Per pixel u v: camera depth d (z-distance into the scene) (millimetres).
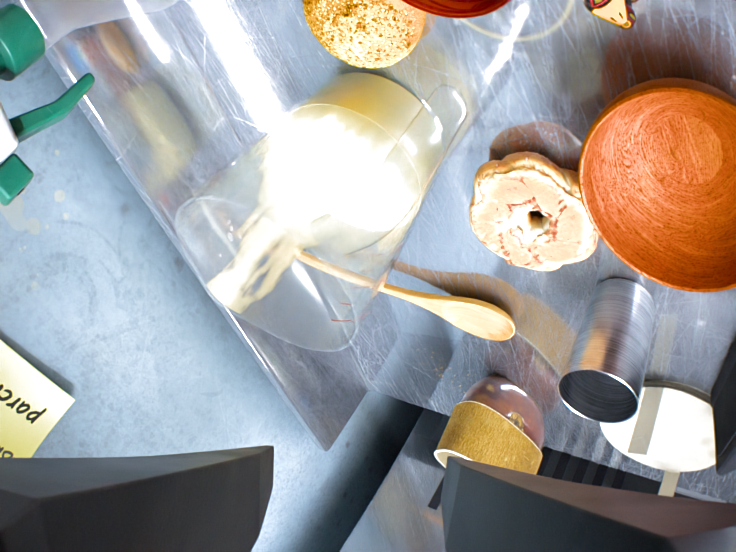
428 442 724
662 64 192
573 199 269
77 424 449
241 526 91
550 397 475
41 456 427
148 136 391
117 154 383
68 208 403
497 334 438
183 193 428
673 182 228
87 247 424
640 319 295
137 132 383
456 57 275
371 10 247
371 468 873
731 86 168
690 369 324
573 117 255
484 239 340
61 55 322
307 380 605
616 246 245
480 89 283
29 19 191
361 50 272
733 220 202
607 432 442
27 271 388
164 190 414
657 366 348
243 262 362
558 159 285
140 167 393
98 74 346
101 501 51
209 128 430
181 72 396
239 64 382
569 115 256
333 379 642
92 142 404
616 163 235
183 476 69
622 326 292
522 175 280
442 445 475
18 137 202
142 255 466
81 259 422
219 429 584
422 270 454
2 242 368
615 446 449
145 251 467
